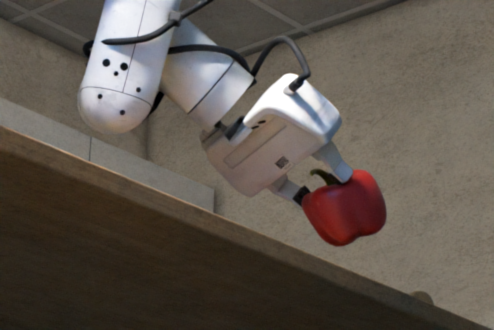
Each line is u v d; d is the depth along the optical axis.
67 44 4.739
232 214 4.560
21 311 1.613
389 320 1.537
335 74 4.415
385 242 4.091
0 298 1.569
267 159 1.529
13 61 4.592
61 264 1.435
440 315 1.548
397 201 4.102
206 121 1.512
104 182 1.231
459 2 4.148
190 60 1.494
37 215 1.300
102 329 1.661
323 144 1.447
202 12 4.457
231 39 4.616
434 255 3.957
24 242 1.377
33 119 4.129
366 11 4.372
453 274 3.894
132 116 1.449
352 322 1.555
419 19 4.237
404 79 4.213
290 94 1.444
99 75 1.445
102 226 1.316
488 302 3.789
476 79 4.026
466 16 4.115
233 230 1.337
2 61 4.558
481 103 3.990
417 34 4.226
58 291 1.526
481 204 3.894
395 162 4.148
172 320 1.601
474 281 3.839
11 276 1.487
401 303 1.502
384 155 4.185
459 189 3.960
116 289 1.503
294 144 1.477
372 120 4.256
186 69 1.495
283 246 1.384
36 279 1.491
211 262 1.393
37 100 4.630
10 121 4.065
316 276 1.412
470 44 4.076
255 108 1.475
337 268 1.437
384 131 4.211
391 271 4.046
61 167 1.199
